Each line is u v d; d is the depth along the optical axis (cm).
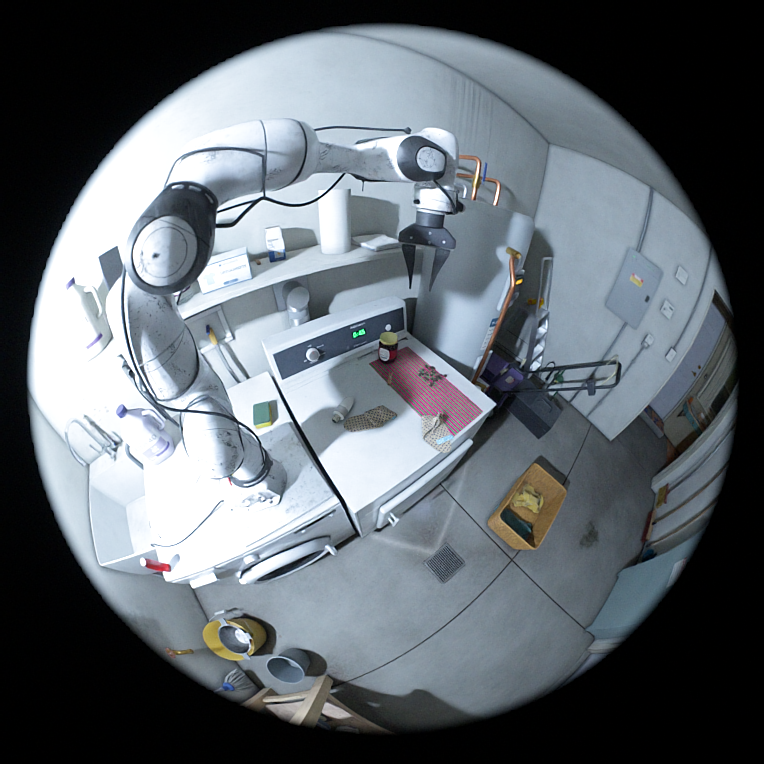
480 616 86.9
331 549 78.3
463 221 73.6
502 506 125.7
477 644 71.8
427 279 103.8
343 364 100.2
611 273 125.6
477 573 108.6
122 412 42.9
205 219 14.7
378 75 36.5
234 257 51.6
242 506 52.9
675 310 79.7
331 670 59.2
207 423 30.9
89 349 30.7
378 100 47.5
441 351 119.5
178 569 36.1
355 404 85.7
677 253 56.1
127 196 24.2
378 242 82.2
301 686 44.2
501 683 40.0
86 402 43.3
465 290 92.3
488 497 145.9
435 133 26.1
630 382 141.9
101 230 23.0
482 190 109.4
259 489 51.4
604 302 142.9
